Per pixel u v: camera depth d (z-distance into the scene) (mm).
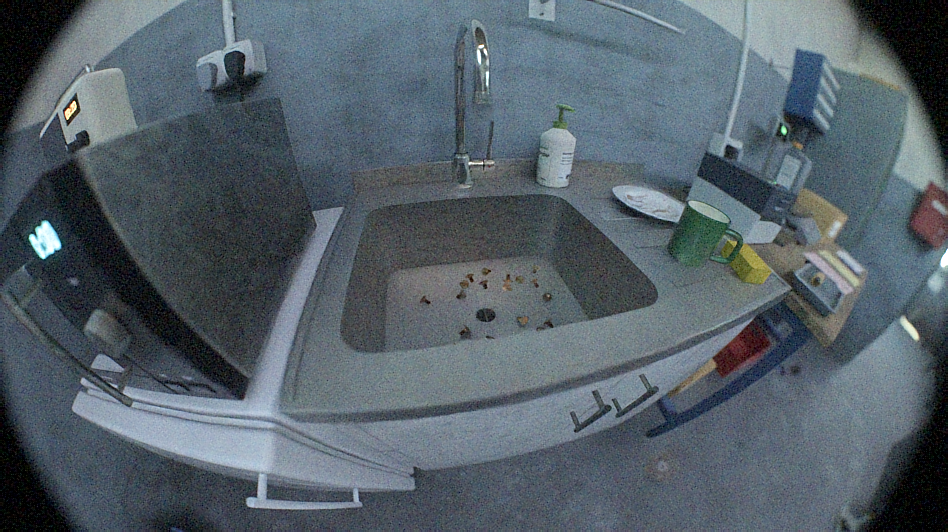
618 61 444
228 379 181
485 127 543
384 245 550
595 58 440
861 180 348
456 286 571
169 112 301
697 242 313
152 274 114
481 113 518
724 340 402
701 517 467
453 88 468
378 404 193
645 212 450
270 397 216
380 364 230
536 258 642
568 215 521
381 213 503
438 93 471
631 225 442
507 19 367
